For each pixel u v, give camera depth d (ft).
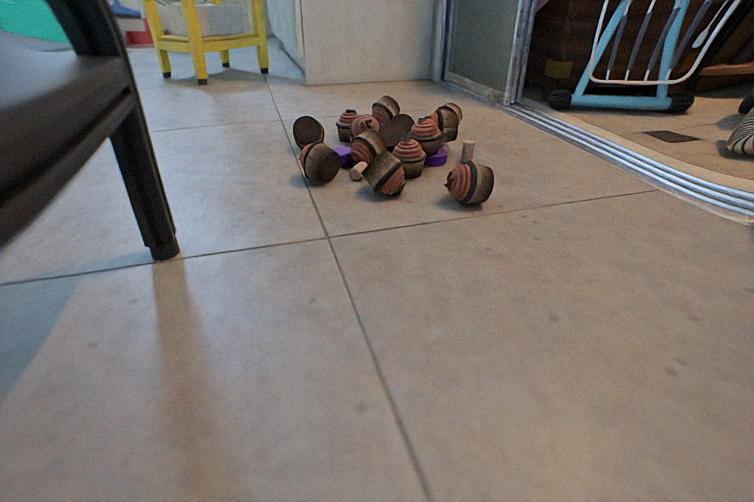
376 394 1.083
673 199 2.127
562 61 3.727
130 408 1.031
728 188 2.170
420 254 1.658
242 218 1.912
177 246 1.644
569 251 1.683
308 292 1.445
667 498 0.862
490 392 1.090
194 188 2.197
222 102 3.890
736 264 1.607
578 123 3.354
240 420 1.013
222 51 5.567
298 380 1.120
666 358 1.184
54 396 1.062
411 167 2.265
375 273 1.545
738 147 2.603
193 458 0.923
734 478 0.916
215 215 1.935
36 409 1.034
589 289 1.468
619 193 2.180
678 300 1.413
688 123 3.428
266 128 3.145
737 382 1.122
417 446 0.959
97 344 1.219
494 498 0.853
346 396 1.077
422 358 1.189
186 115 3.498
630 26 3.735
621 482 0.879
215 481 0.879
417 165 2.271
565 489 0.866
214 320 1.321
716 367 1.160
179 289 1.455
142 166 1.402
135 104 1.299
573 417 1.021
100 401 1.047
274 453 0.940
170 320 1.318
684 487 0.884
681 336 1.261
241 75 5.153
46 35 7.812
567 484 0.875
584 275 1.541
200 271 1.549
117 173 2.391
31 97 0.702
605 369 1.153
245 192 2.156
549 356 1.198
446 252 1.672
